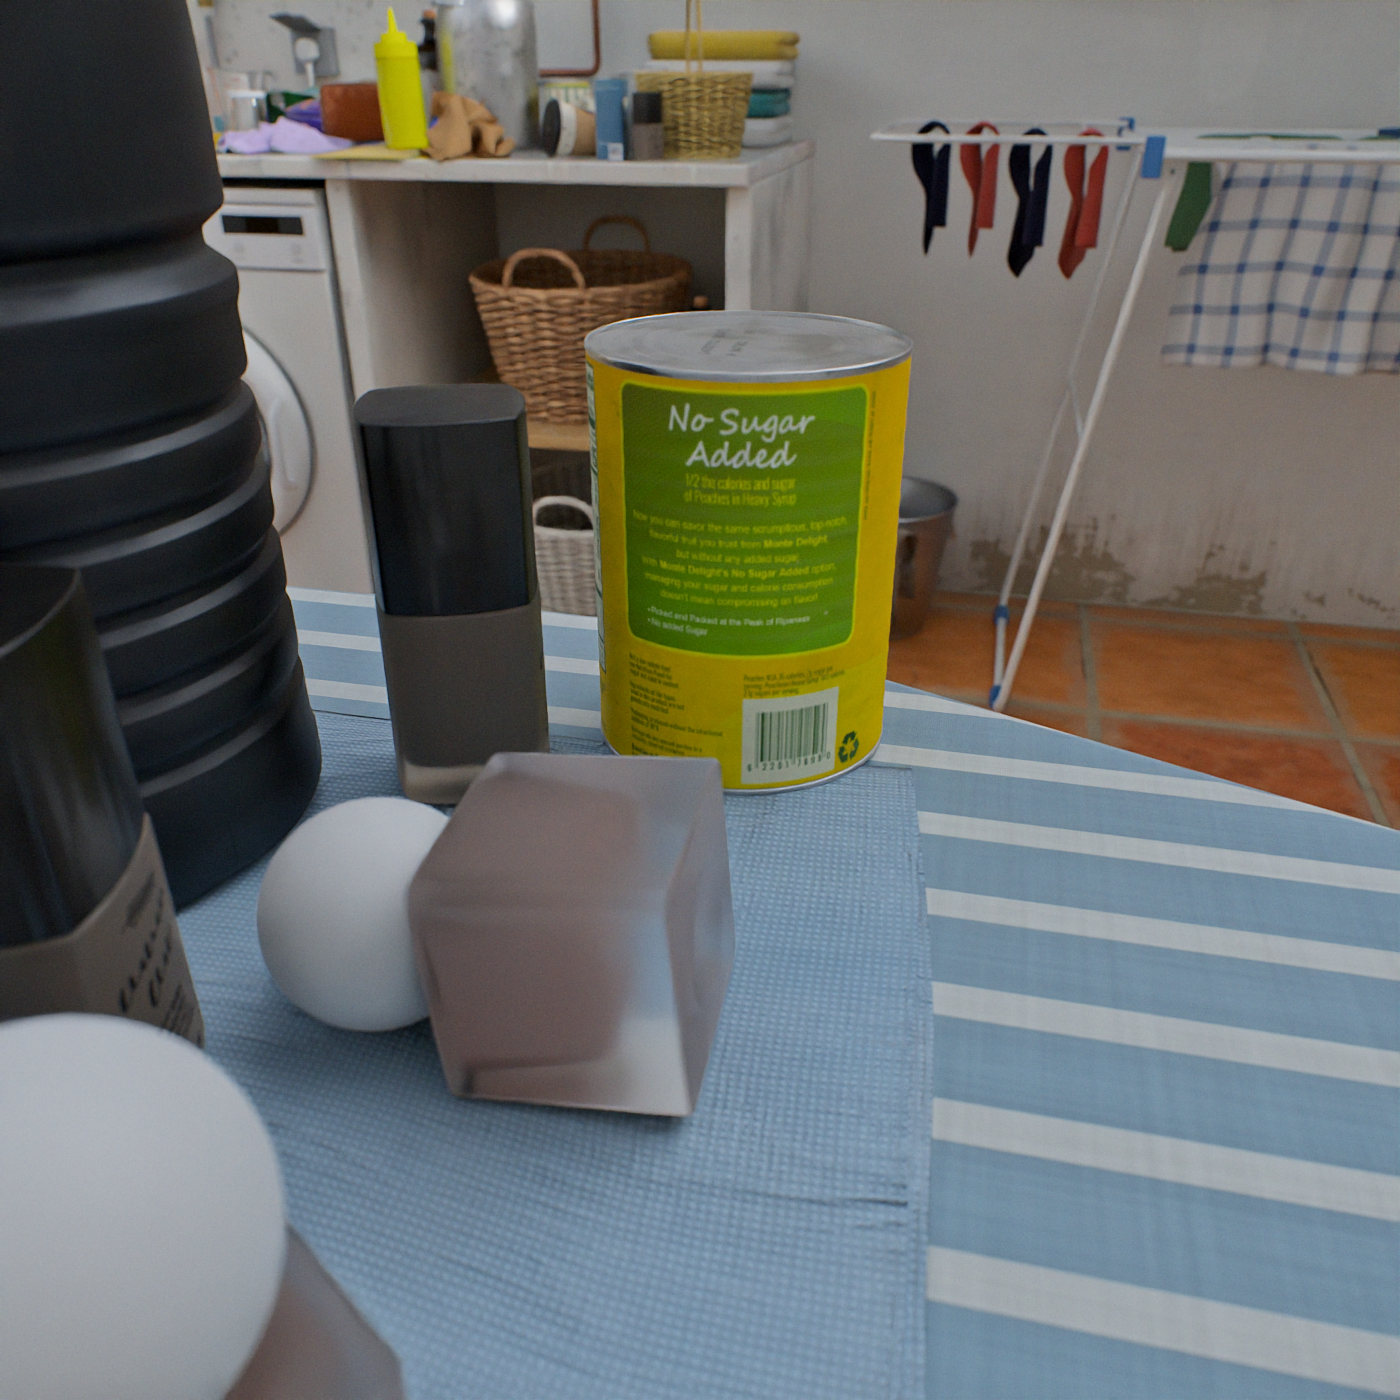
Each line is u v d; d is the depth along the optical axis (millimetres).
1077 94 2157
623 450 265
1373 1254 181
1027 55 2147
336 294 2018
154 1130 102
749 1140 198
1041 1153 198
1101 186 1736
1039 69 2152
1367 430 2301
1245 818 285
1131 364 2344
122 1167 99
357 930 197
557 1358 165
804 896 255
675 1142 197
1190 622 2491
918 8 2152
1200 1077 213
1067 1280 178
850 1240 181
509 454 252
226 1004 227
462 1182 190
